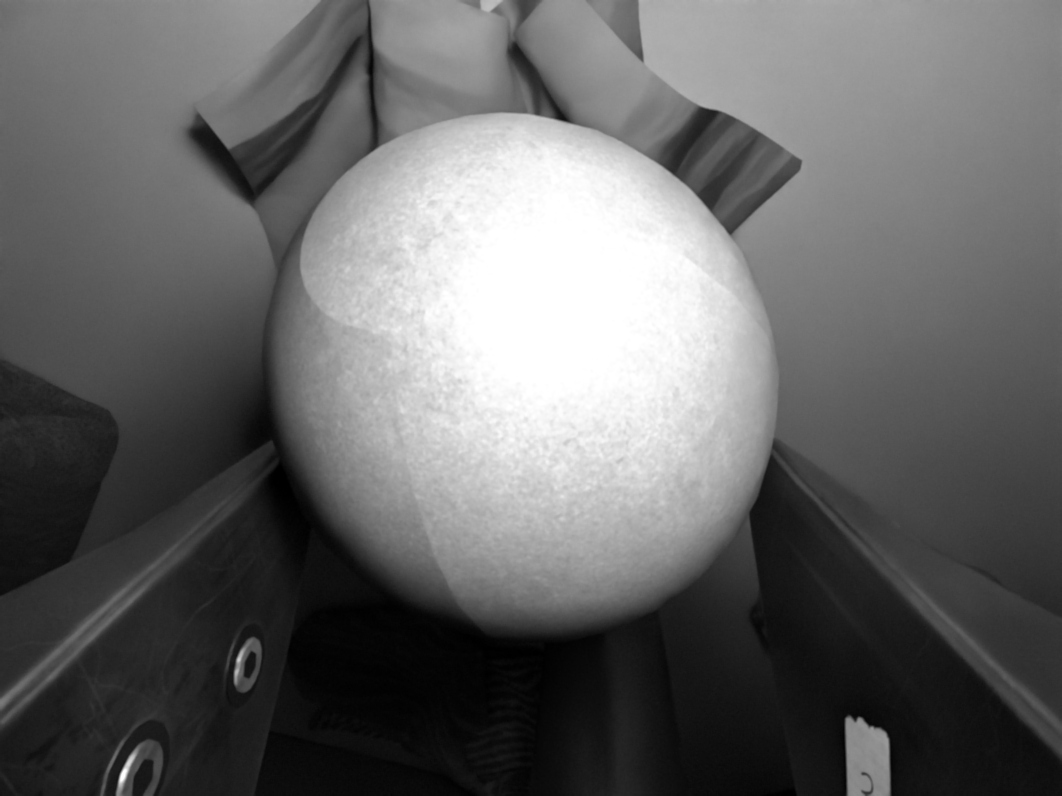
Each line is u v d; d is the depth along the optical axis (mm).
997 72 200
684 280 58
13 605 52
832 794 69
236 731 71
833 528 69
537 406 53
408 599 67
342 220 58
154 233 249
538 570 59
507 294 52
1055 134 213
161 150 225
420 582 63
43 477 301
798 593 76
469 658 469
